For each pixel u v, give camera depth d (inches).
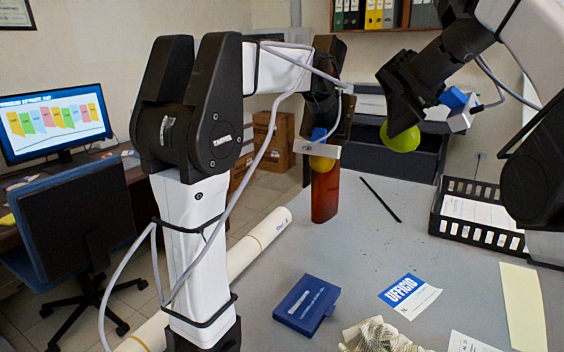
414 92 20.56
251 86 12.77
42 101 59.33
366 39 106.65
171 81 11.22
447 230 28.66
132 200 83.86
